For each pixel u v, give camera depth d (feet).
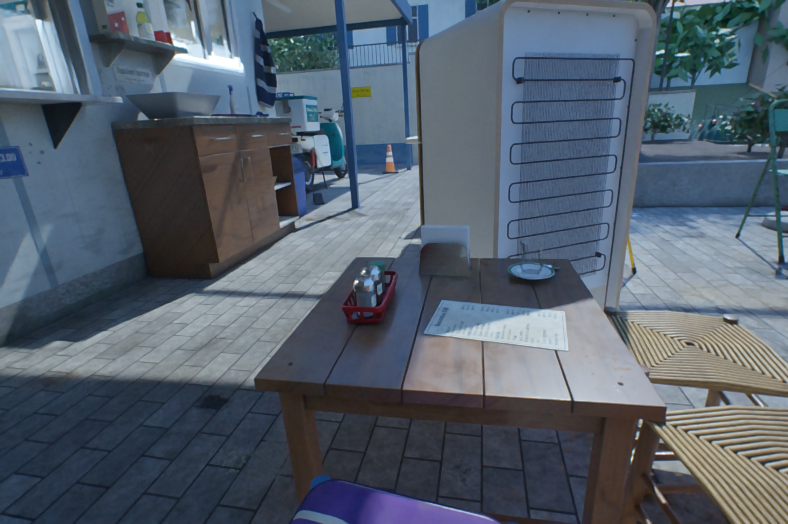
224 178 7.566
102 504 3.031
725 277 6.532
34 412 4.107
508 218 3.983
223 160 7.525
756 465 1.967
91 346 5.365
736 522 1.681
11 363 5.049
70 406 4.171
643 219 10.300
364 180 20.053
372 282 2.558
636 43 3.945
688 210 10.991
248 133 8.327
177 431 3.744
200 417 3.916
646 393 1.799
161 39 7.630
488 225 3.862
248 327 5.683
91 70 6.389
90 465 3.400
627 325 3.301
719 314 5.371
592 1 3.491
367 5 18.611
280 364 2.171
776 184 7.163
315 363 2.165
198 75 9.227
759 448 2.059
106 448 3.578
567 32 3.641
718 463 1.967
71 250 6.391
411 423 3.713
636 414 1.747
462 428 3.619
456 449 3.389
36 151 5.863
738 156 13.677
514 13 3.411
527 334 2.337
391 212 12.548
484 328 2.430
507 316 2.562
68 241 6.342
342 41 11.830
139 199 7.353
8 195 5.522
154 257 7.710
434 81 4.447
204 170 7.004
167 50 7.580
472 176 4.000
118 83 7.178
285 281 7.335
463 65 3.832
